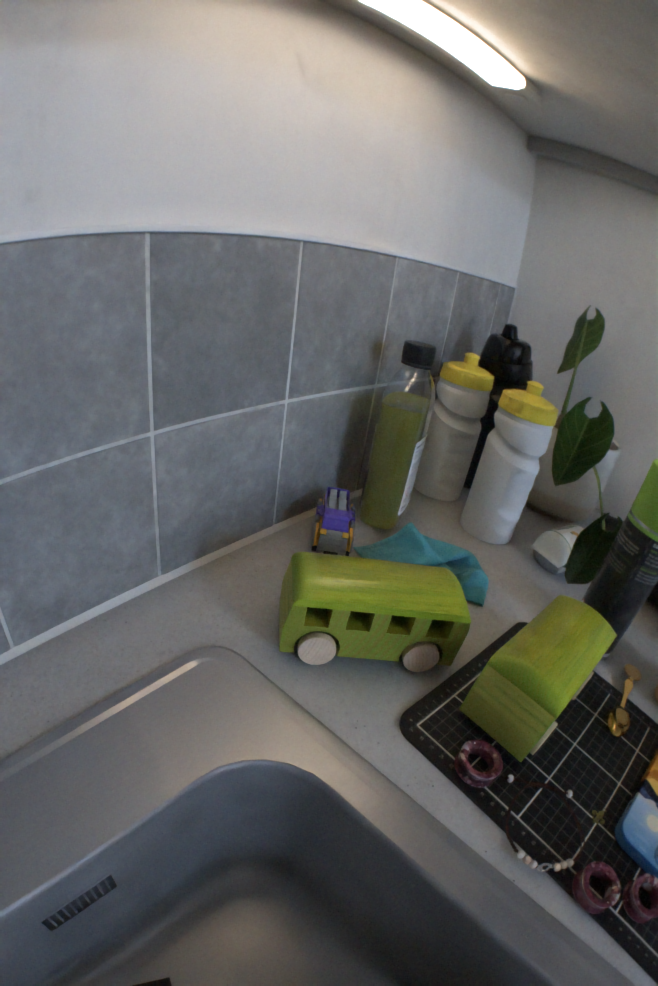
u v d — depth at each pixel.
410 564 0.385
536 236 0.517
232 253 0.299
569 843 0.282
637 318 0.476
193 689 0.368
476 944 0.258
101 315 0.272
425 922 0.290
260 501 0.494
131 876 0.321
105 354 0.292
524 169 0.426
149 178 0.230
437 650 0.376
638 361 0.512
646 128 0.143
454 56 0.183
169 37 0.145
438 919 0.278
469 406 0.524
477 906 0.256
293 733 0.344
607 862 0.269
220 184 0.260
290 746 0.336
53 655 0.387
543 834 0.288
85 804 0.296
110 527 0.385
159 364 0.324
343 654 0.388
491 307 0.572
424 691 0.380
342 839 0.325
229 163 0.251
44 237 0.214
